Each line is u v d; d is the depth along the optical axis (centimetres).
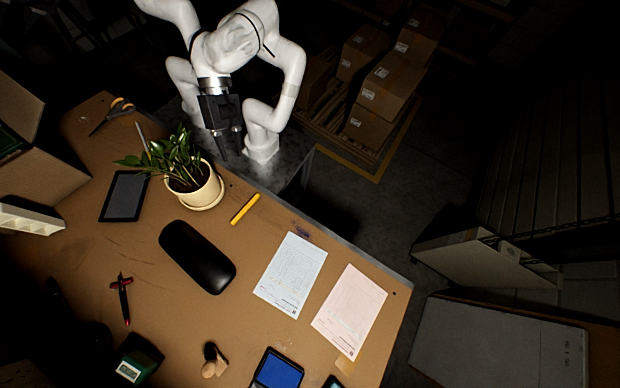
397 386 125.8
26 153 50.5
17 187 52.5
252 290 58.5
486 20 244.4
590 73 146.4
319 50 253.5
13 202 53.5
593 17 179.0
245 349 52.9
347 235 161.2
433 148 208.2
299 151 97.2
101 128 74.4
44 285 53.7
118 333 51.4
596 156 110.1
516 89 225.7
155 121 78.2
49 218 56.4
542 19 238.1
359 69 192.2
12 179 50.9
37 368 41.0
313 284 60.9
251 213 67.7
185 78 75.0
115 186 65.1
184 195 55.9
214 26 249.9
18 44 172.2
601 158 107.2
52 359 48.1
